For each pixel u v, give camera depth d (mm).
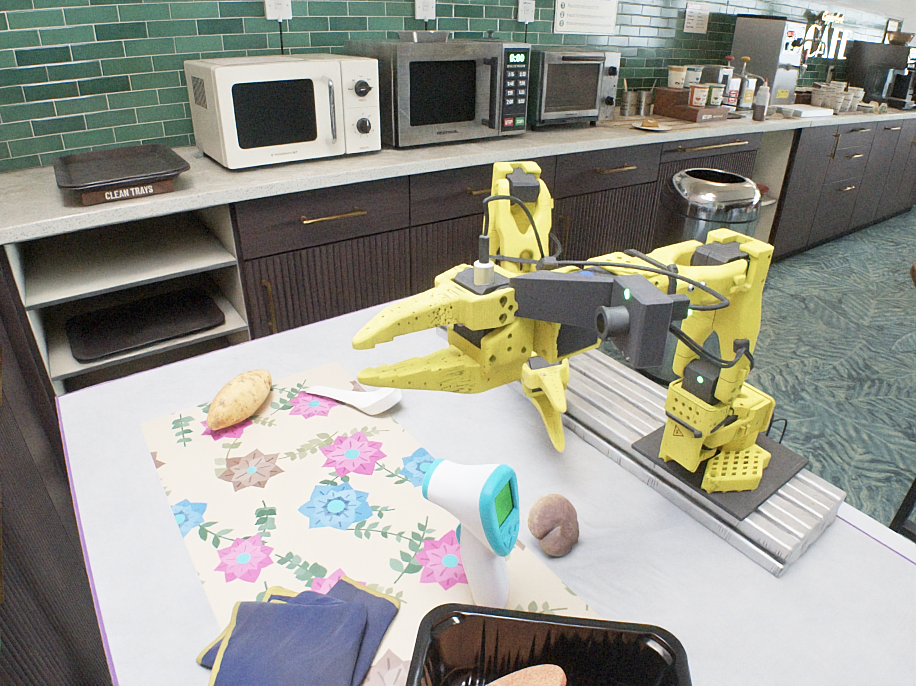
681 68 2589
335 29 1994
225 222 1564
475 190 1907
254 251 1562
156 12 1661
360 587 507
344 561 535
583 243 2323
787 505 548
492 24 2338
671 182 2086
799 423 2124
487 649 426
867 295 3185
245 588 504
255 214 1522
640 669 409
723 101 2794
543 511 540
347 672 419
